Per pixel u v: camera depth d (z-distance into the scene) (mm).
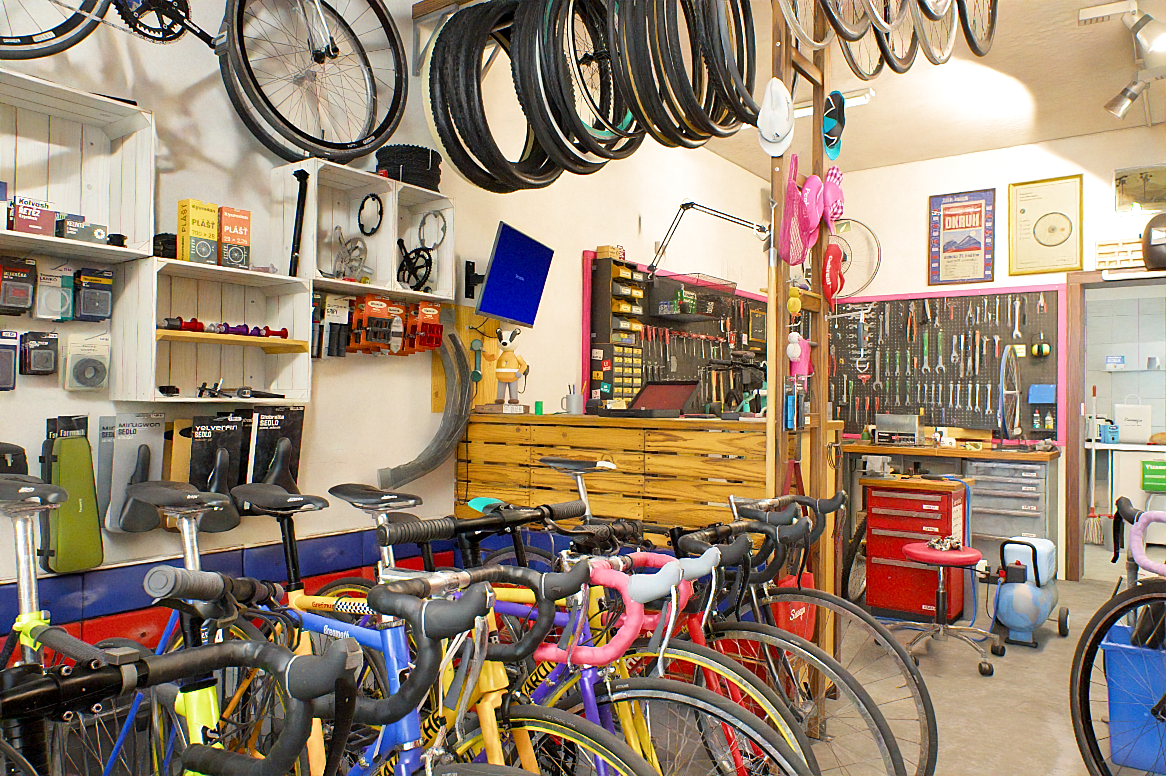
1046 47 4144
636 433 3260
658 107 2831
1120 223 5352
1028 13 3793
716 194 6008
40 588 2450
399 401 3606
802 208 2578
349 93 3389
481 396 4004
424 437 3724
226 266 2701
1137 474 6851
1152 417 7280
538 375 4373
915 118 5196
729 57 2617
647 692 1475
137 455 2597
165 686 1087
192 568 1516
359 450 3433
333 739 834
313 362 3250
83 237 2344
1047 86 4646
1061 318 5511
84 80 2578
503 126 4148
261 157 3069
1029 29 3953
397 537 1204
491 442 4025
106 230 2397
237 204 2992
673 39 2680
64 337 2522
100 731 2234
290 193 3018
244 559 2981
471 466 3799
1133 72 4446
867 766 2635
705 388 5831
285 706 864
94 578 2571
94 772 2228
